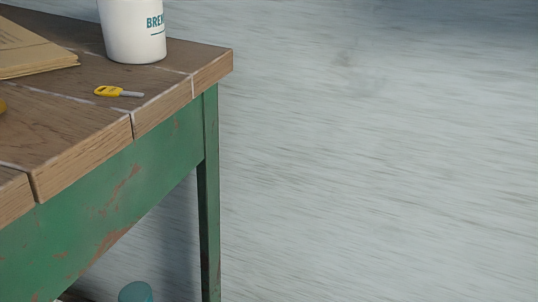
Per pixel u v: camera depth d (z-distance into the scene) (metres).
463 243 0.690
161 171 0.593
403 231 0.720
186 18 0.684
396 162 0.666
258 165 0.768
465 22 0.546
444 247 0.706
